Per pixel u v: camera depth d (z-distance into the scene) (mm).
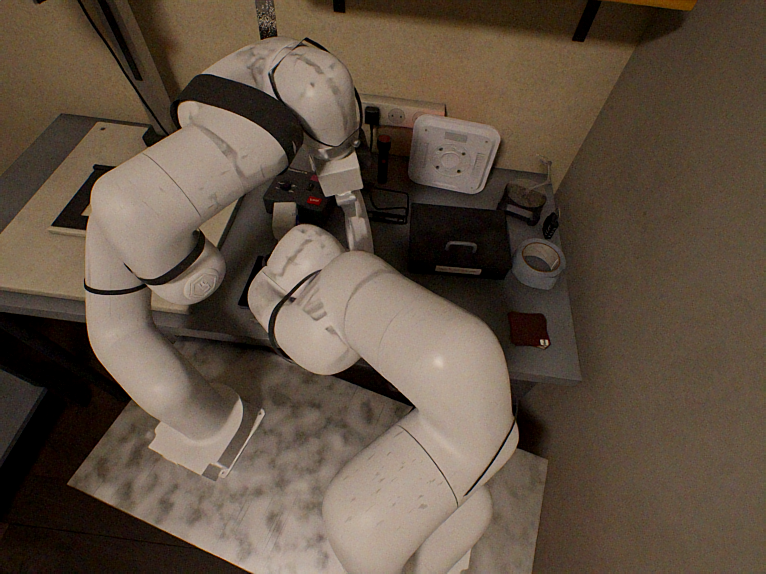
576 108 952
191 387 533
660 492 592
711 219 563
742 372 483
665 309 633
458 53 879
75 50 973
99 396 1492
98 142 1040
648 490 617
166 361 523
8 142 1250
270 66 425
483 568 653
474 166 964
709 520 502
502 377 276
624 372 718
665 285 640
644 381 661
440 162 975
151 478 695
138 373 508
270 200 926
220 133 363
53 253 843
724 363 510
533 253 942
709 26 618
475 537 447
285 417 765
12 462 1356
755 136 508
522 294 886
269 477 707
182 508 673
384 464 289
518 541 677
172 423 565
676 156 655
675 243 630
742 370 483
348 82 424
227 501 683
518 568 656
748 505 453
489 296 878
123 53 848
